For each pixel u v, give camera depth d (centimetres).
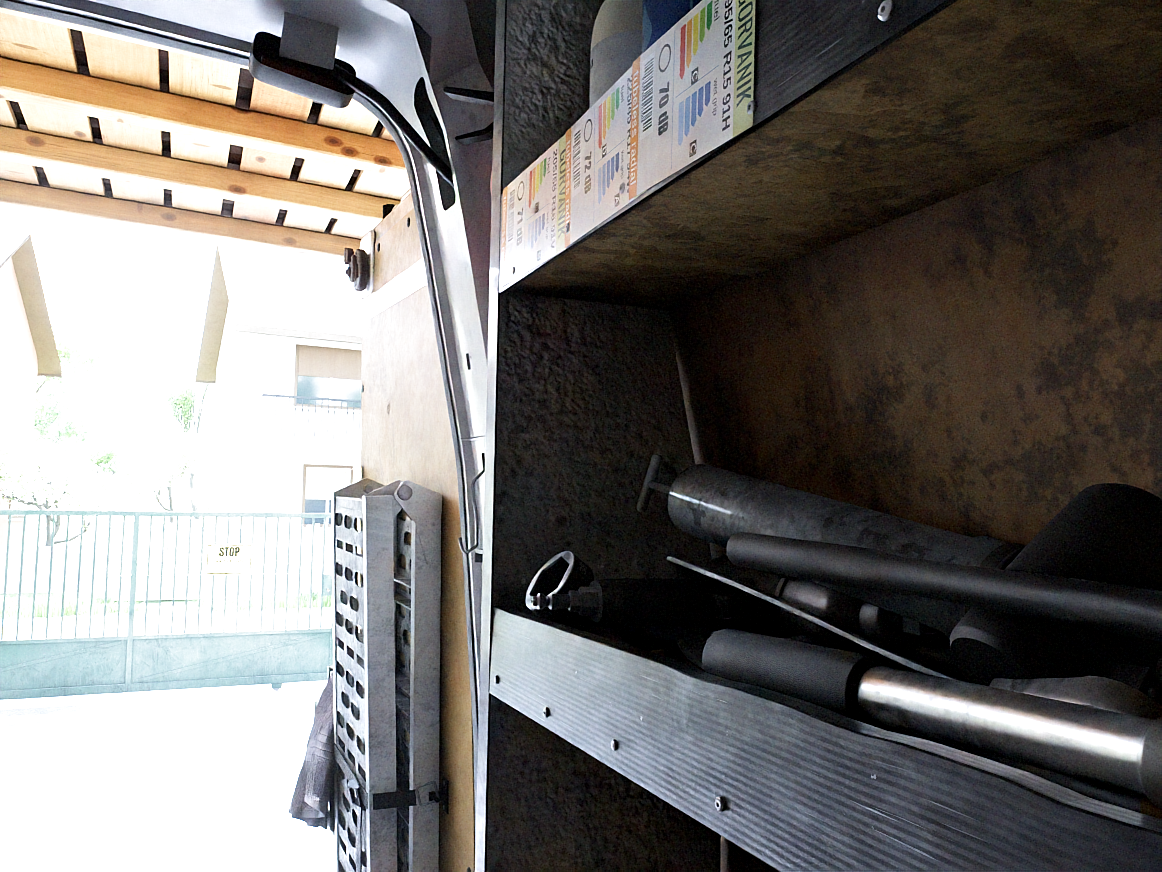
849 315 66.5
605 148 60.4
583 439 83.2
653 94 54.3
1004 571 39.3
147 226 390.3
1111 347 48.7
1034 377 53.3
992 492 57.4
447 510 146.2
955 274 57.3
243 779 608.7
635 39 68.5
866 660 40.4
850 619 61.1
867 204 56.7
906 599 52.1
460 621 139.8
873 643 55.1
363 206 368.3
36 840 493.7
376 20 101.7
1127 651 39.6
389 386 180.0
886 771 34.3
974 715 34.4
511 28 83.1
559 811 79.7
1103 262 48.4
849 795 36.1
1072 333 50.7
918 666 52.0
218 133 295.7
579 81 85.6
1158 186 45.2
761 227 61.7
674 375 87.6
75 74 278.9
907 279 60.9
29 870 453.6
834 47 39.1
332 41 103.8
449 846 143.1
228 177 347.9
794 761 39.3
